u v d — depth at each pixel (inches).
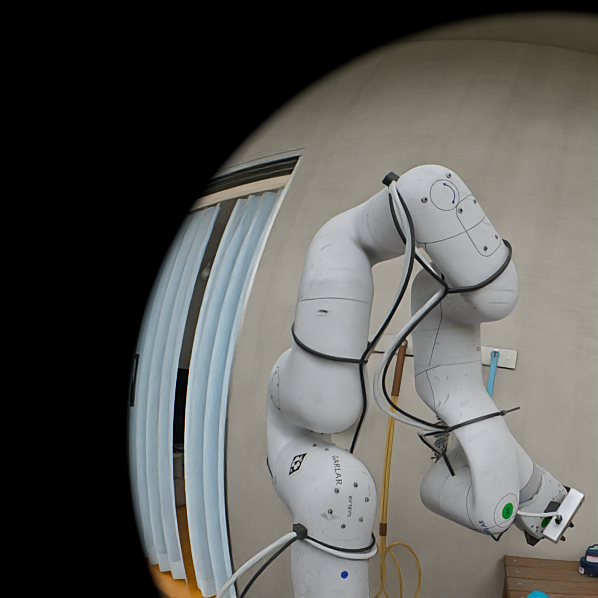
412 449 34.57
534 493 22.97
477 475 16.69
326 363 12.02
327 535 12.41
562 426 36.55
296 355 11.82
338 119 29.73
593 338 36.48
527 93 33.34
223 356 41.93
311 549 12.25
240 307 40.44
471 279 13.66
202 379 40.83
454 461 19.98
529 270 35.15
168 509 40.40
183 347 77.98
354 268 12.20
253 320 30.76
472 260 13.35
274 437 14.56
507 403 35.65
